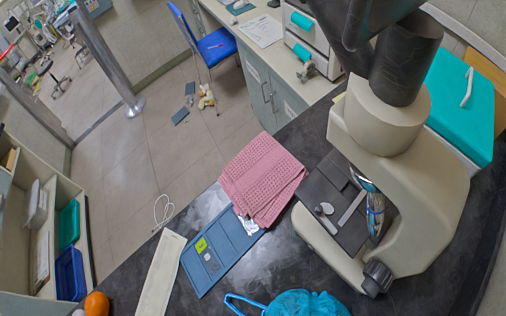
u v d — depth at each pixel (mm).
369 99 136
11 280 388
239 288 349
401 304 335
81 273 820
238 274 363
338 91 620
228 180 441
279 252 389
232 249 384
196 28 2037
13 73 1662
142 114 1713
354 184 304
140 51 1675
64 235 935
